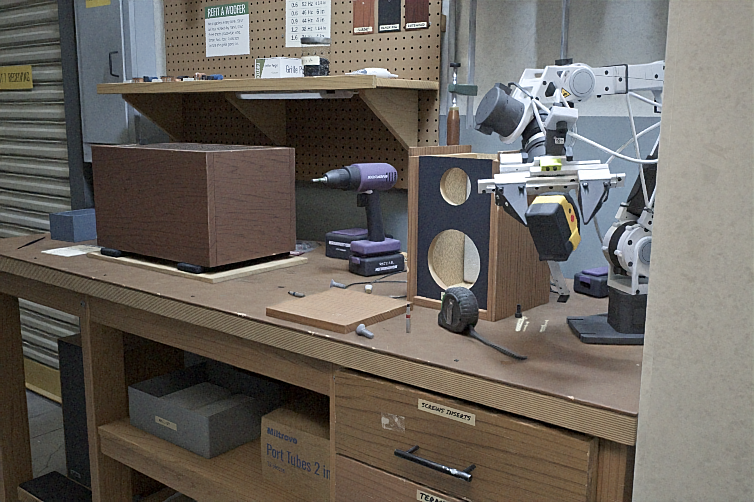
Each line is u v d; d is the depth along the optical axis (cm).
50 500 208.1
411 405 114.3
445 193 138.0
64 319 308.3
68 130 281.8
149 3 250.5
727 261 77.9
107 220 183.2
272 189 174.3
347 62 200.0
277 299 147.0
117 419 185.4
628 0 155.0
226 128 233.6
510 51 173.1
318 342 124.4
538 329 127.7
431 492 114.3
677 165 79.7
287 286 158.1
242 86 189.0
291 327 128.0
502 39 174.0
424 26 183.2
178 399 181.6
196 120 242.1
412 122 186.7
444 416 110.7
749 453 79.2
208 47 233.5
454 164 134.3
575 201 168.3
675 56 79.0
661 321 83.1
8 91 312.6
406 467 116.7
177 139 245.6
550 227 96.6
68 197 294.7
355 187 163.5
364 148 200.4
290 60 190.0
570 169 104.7
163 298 150.0
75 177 283.4
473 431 107.8
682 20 77.4
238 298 147.5
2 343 213.1
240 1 222.0
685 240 80.2
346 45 199.4
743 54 74.3
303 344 126.7
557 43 165.8
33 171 307.2
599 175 103.3
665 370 83.5
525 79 114.5
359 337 122.3
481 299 134.3
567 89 110.0
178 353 217.8
